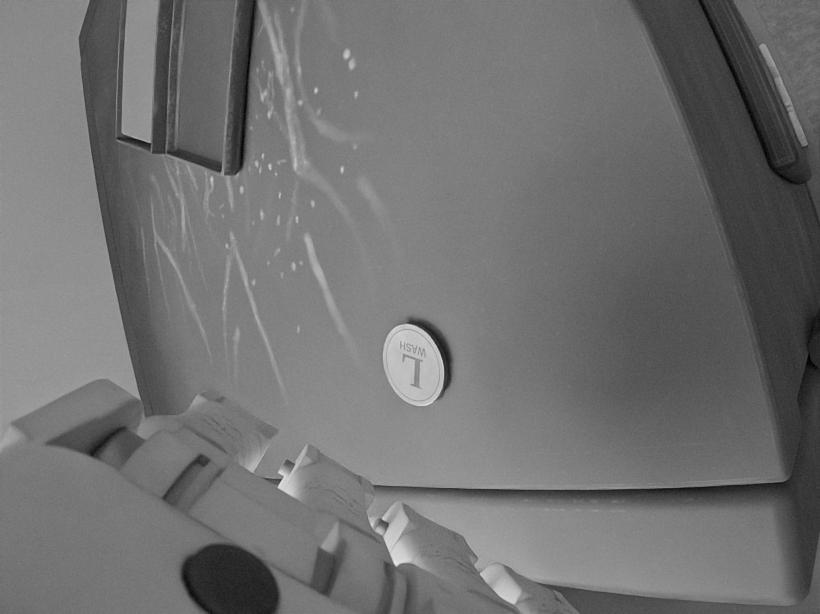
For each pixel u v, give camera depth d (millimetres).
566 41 101
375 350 163
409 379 150
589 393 111
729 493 91
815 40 574
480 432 136
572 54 101
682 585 98
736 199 100
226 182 223
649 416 101
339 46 154
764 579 85
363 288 163
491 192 122
